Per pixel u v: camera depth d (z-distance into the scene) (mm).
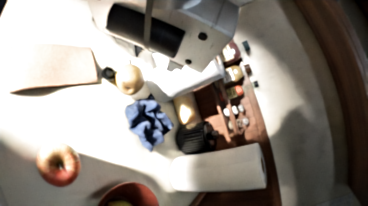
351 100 286
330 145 391
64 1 235
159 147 397
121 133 309
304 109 453
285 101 492
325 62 394
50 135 174
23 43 146
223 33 75
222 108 576
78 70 252
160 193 335
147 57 484
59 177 129
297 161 465
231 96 551
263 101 538
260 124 545
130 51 148
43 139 161
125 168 284
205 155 376
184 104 528
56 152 139
